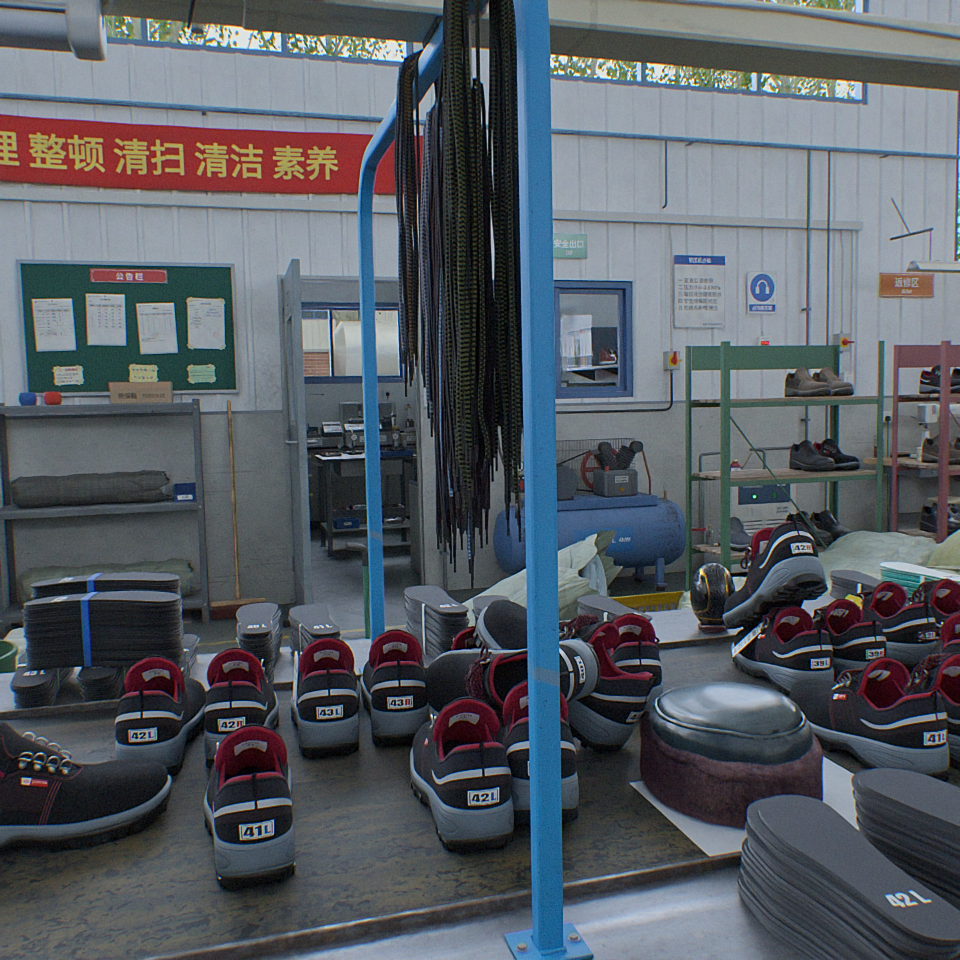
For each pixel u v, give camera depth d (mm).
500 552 5762
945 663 1284
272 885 995
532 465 819
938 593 1811
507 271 951
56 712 1570
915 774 998
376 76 5759
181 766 1318
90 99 5243
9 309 5276
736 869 1008
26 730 1489
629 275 6341
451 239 943
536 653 834
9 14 950
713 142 6360
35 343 5300
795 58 1225
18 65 5180
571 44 1159
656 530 5882
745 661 1699
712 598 1978
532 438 817
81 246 5357
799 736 1112
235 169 5528
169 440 5558
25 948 889
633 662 1458
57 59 5233
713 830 1098
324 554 7665
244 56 5531
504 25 916
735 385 6638
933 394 4620
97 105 5309
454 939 889
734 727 1119
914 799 937
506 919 921
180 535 5617
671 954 857
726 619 1773
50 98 5183
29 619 1637
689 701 1203
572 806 1084
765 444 6724
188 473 5603
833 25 1200
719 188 6484
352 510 7866
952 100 6978
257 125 5581
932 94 6924
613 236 6286
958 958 733
